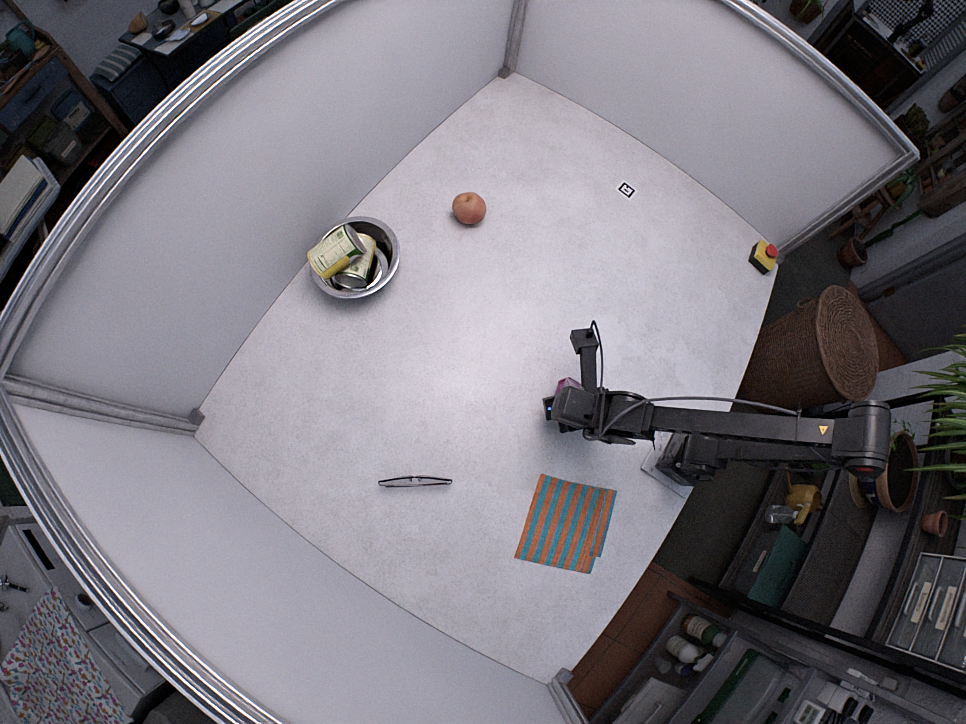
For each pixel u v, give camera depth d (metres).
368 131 0.818
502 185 1.030
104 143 1.831
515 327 0.947
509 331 0.944
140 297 0.526
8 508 0.648
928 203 1.188
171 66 1.699
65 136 1.353
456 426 0.892
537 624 0.803
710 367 0.957
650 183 1.069
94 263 0.403
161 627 0.256
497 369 0.924
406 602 0.801
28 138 1.276
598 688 1.366
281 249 0.829
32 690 0.487
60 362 0.413
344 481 0.852
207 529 0.541
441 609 0.802
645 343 0.959
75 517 0.272
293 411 0.876
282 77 0.508
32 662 0.510
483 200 0.945
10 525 0.637
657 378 0.941
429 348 0.925
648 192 1.061
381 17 0.574
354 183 0.917
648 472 0.881
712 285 1.009
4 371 0.296
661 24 0.714
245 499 0.772
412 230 0.986
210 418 0.858
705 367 0.956
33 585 0.570
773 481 1.381
